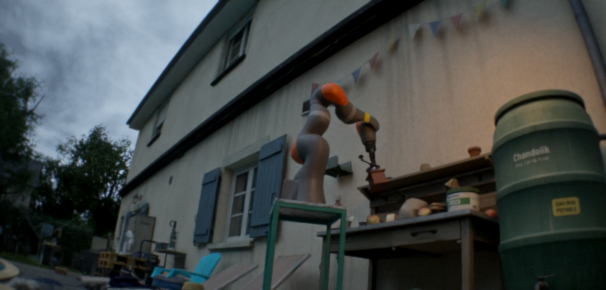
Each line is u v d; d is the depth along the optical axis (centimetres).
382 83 326.0
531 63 215.2
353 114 242.1
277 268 319.1
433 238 179.1
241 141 522.4
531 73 213.6
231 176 546.0
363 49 363.1
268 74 468.2
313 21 465.2
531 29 220.5
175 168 749.7
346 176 326.6
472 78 250.6
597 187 129.2
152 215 799.0
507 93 224.7
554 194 132.2
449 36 278.6
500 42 238.6
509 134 155.7
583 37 180.5
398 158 285.3
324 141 209.3
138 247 724.9
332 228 246.9
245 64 606.5
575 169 132.1
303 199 192.8
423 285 231.8
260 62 558.1
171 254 598.7
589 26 177.8
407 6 324.9
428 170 233.7
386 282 256.4
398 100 304.0
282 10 558.3
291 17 522.9
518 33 228.2
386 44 328.9
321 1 466.1
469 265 158.7
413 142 278.0
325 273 206.4
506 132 159.1
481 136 232.2
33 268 730.5
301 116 415.8
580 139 136.7
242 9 697.7
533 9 222.2
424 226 185.7
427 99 279.2
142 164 1053.5
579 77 186.4
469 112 245.1
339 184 330.6
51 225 1447.8
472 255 162.1
